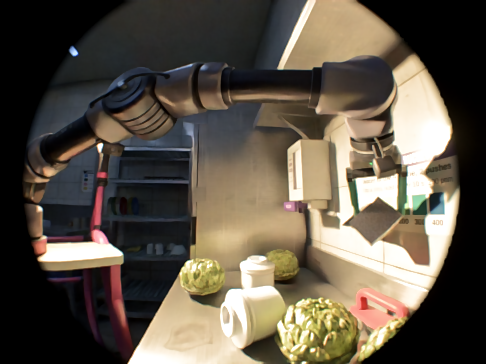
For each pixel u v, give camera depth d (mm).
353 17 293
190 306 455
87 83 2207
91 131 329
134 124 323
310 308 286
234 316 304
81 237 779
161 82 299
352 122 287
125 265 1999
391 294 348
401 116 365
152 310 1665
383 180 417
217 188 786
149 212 2109
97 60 1879
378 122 260
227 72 289
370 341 196
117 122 338
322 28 330
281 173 827
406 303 304
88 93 2193
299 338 243
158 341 311
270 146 838
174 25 1561
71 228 1556
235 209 783
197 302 478
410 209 344
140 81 298
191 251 743
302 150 632
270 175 820
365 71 230
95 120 313
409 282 318
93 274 1547
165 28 1585
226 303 328
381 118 257
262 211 796
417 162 329
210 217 767
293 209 620
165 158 2167
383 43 342
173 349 293
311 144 639
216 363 266
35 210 410
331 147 641
